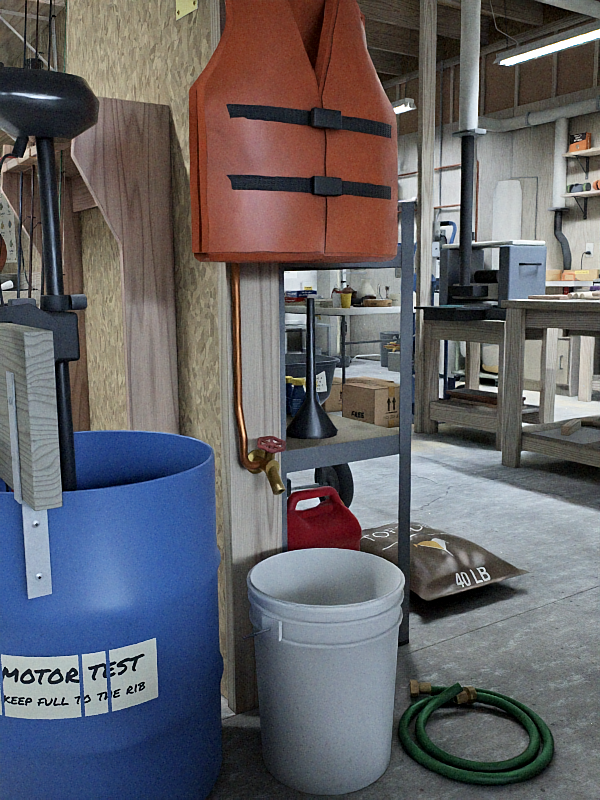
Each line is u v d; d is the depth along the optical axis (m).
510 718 1.609
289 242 1.338
